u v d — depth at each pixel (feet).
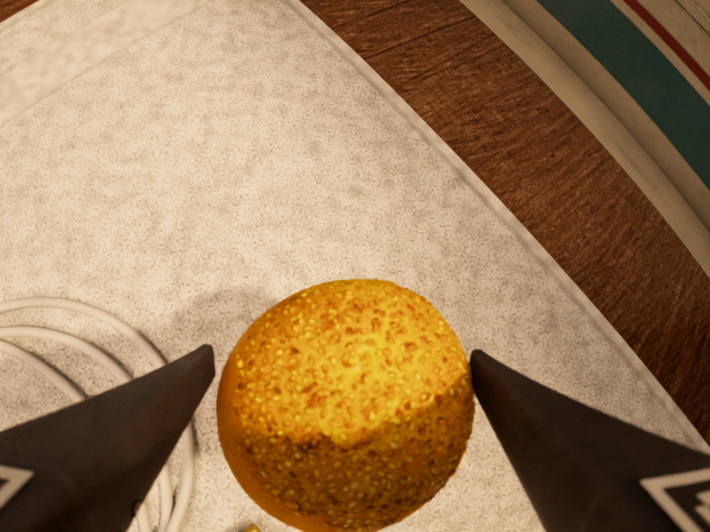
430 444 0.301
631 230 0.800
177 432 0.282
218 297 0.616
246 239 0.651
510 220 0.740
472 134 0.805
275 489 0.296
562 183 0.805
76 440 0.188
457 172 0.754
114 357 0.565
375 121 0.761
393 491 0.294
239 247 0.645
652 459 0.178
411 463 0.294
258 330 0.343
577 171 0.823
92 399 0.236
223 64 0.751
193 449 0.533
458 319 0.665
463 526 0.565
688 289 0.781
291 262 0.651
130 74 0.714
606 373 0.676
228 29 0.780
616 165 0.849
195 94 0.721
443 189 0.737
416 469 0.296
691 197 1.544
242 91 0.737
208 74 0.739
